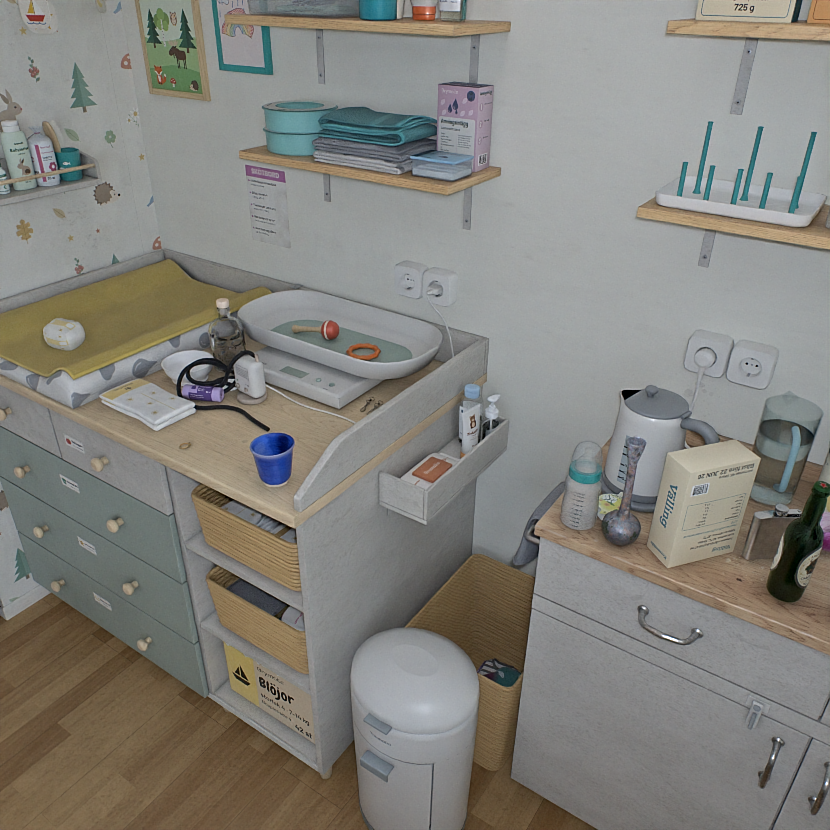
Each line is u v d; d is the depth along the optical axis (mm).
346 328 1963
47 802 1815
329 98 1790
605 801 1613
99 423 1628
